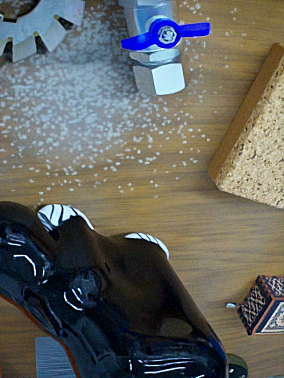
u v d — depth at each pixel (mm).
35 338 391
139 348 241
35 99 268
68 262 273
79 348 248
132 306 265
